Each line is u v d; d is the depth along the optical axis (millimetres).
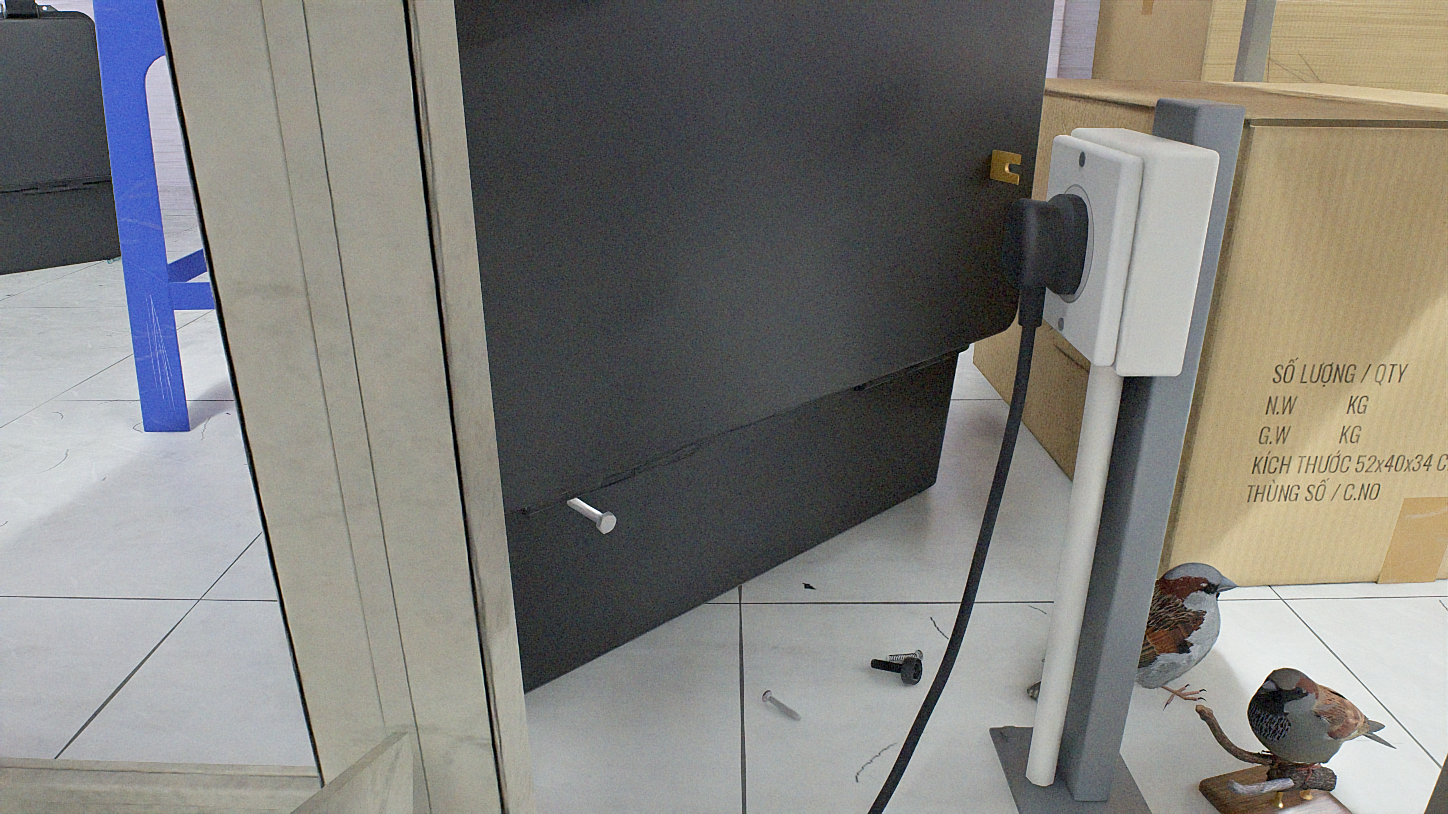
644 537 589
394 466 214
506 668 252
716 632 637
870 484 750
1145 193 344
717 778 510
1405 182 571
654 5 427
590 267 446
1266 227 580
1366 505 656
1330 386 621
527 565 530
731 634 634
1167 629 539
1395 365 616
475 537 222
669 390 504
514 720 261
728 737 541
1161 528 424
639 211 456
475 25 373
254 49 180
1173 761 518
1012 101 648
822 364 587
